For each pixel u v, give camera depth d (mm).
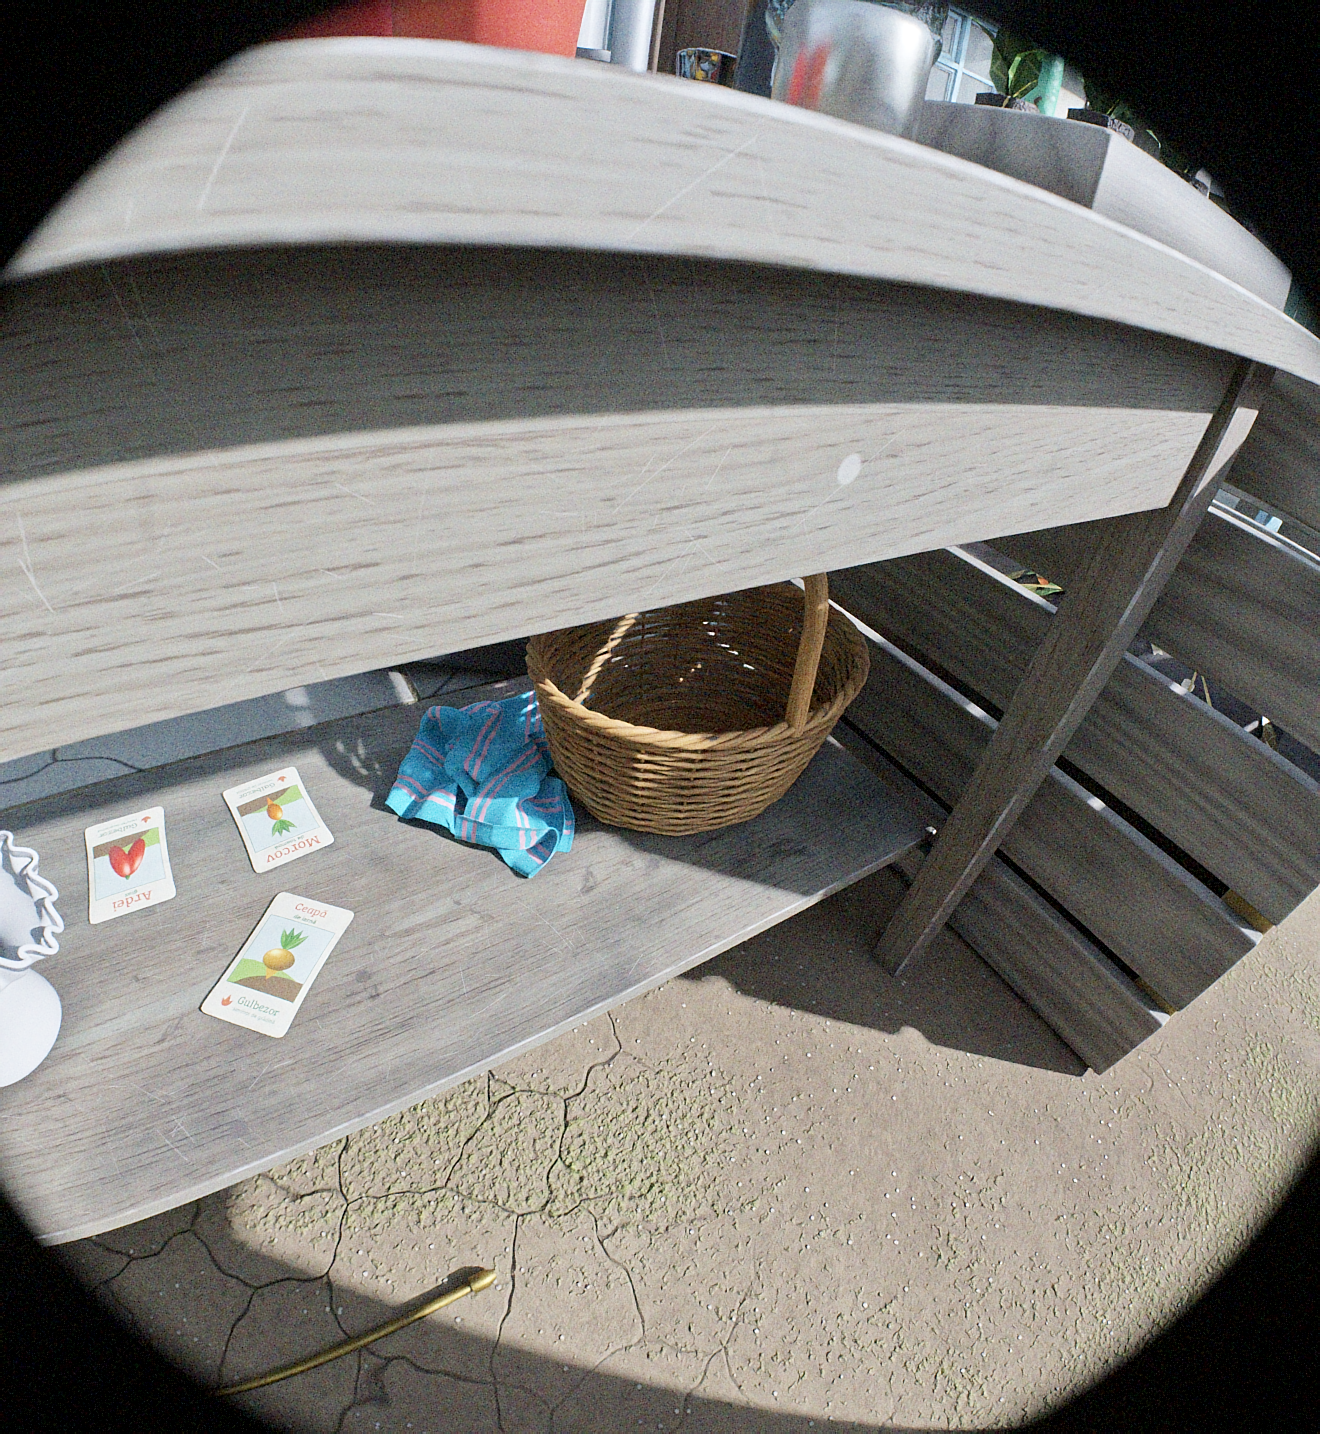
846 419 228
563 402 173
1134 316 196
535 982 554
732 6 1788
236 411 134
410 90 80
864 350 213
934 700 810
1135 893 650
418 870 622
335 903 585
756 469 221
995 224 145
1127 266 179
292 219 83
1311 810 494
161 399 125
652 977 570
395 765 719
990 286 157
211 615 158
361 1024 508
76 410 117
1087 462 333
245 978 516
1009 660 712
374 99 79
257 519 150
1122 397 314
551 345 162
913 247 138
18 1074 416
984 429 271
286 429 142
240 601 159
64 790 872
